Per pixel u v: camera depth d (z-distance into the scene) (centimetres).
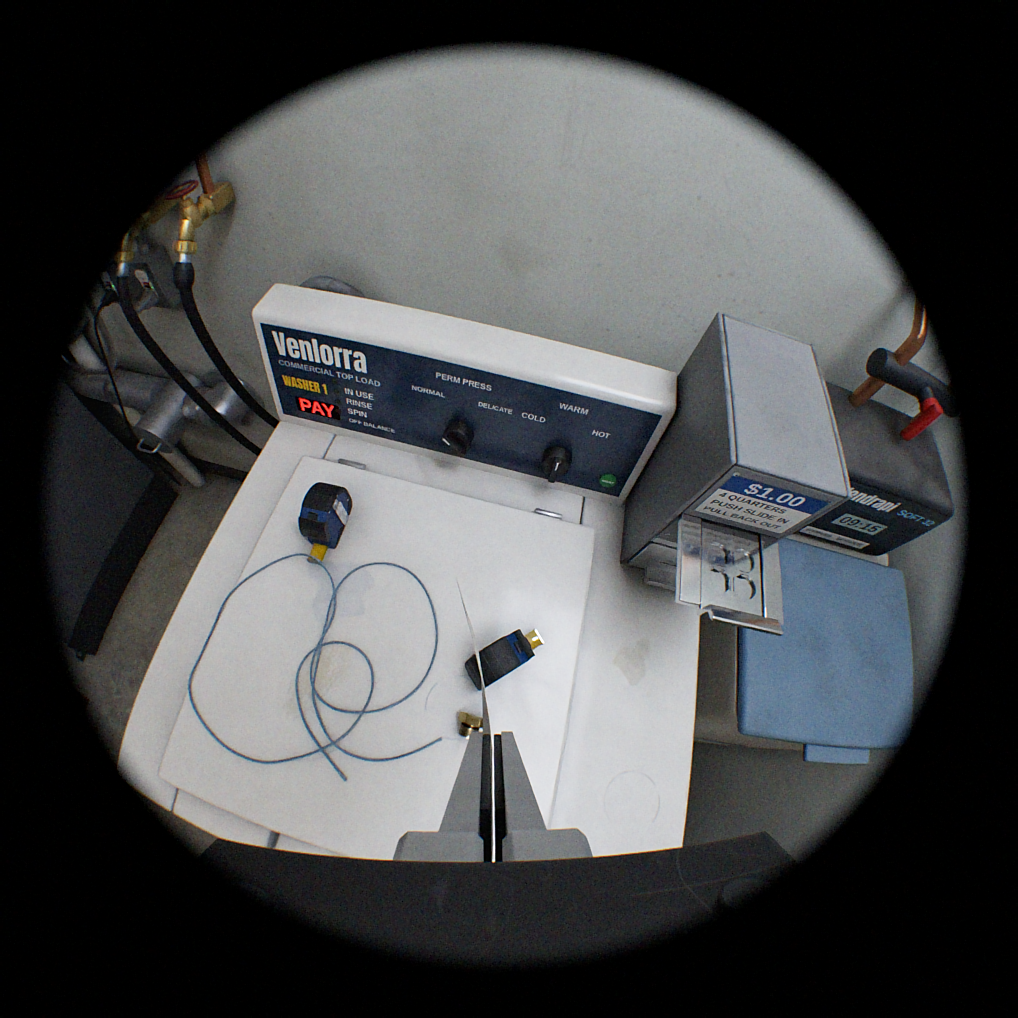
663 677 50.5
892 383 45.3
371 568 51.3
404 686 45.5
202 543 142.7
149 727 41.2
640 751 46.3
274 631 46.6
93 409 131.1
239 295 72.0
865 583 55.5
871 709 46.9
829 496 33.5
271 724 42.0
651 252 50.7
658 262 51.6
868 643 51.2
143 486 131.5
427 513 55.5
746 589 39.2
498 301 63.0
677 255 50.1
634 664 50.9
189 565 138.5
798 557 56.4
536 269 56.8
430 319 50.5
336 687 44.6
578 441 54.0
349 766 41.1
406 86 38.5
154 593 132.4
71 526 103.7
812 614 52.5
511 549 54.3
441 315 51.1
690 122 36.3
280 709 42.8
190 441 135.2
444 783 41.4
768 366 39.2
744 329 41.5
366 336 48.8
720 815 88.7
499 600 51.1
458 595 50.8
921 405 43.5
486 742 10.1
